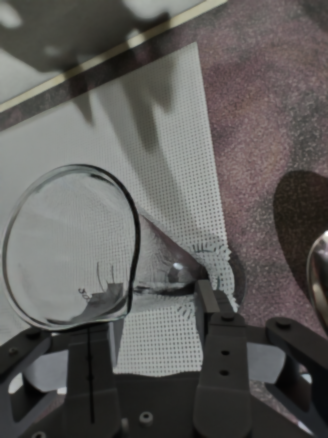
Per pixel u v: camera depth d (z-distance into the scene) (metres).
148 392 0.092
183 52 0.295
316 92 0.235
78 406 0.076
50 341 0.121
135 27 0.315
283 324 0.118
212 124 0.268
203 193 0.257
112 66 0.334
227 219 0.245
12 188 0.362
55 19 0.301
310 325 0.206
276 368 0.118
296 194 0.227
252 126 0.252
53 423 0.083
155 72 0.305
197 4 0.298
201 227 0.252
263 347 0.118
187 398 0.089
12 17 0.296
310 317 0.207
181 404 0.087
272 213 0.231
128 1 0.290
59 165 0.337
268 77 0.255
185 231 0.259
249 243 0.234
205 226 0.250
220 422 0.070
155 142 0.288
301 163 0.230
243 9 0.278
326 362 0.099
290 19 0.256
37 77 0.367
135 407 0.086
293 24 0.254
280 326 0.119
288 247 0.222
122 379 0.099
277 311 0.216
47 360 0.119
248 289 0.228
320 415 0.100
